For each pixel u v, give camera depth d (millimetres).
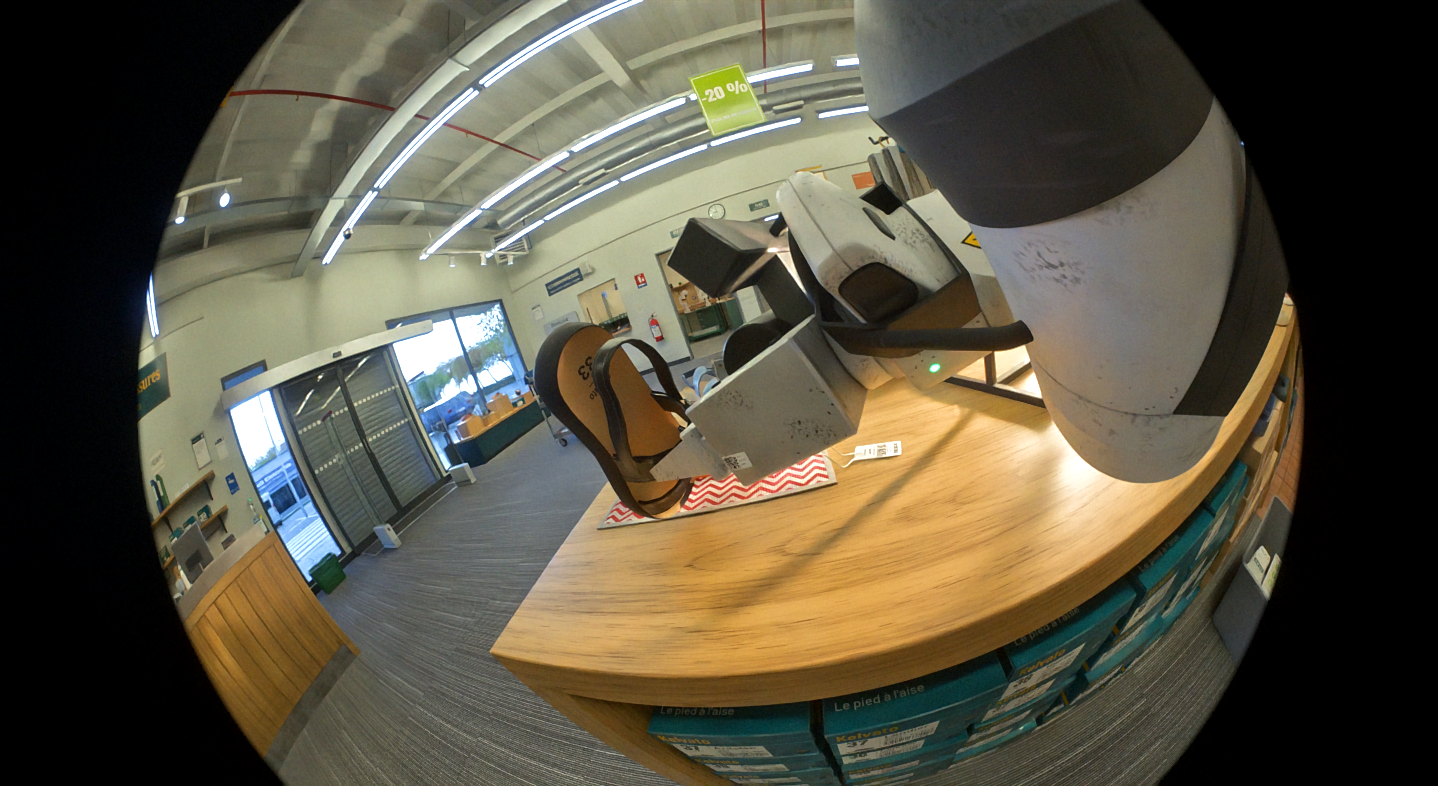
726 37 2693
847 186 5394
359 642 1095
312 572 1561
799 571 250
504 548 2001
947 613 164
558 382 214
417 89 1244
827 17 2411
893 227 136
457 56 1186
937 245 120
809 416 154
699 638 215
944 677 251
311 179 1513
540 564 1733
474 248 5681
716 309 9873
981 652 159
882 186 150
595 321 10247
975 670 238
